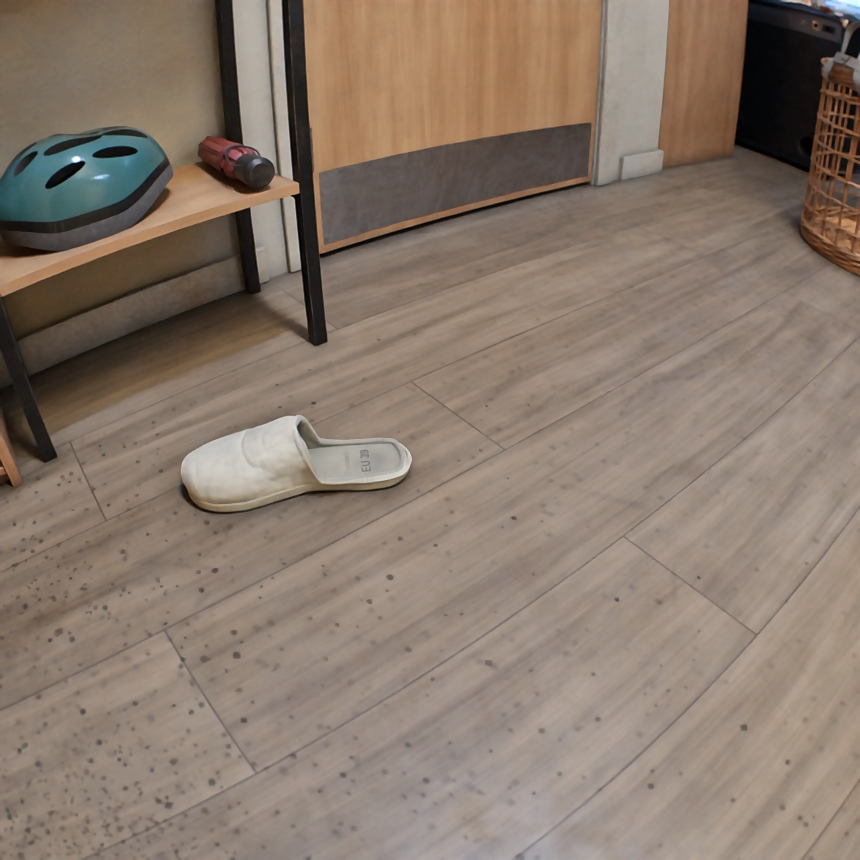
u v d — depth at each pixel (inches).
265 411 35.89
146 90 35.24
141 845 17.40
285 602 26.08
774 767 19.49
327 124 44.98
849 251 54.66
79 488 30.98
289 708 22.28
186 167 38.68
